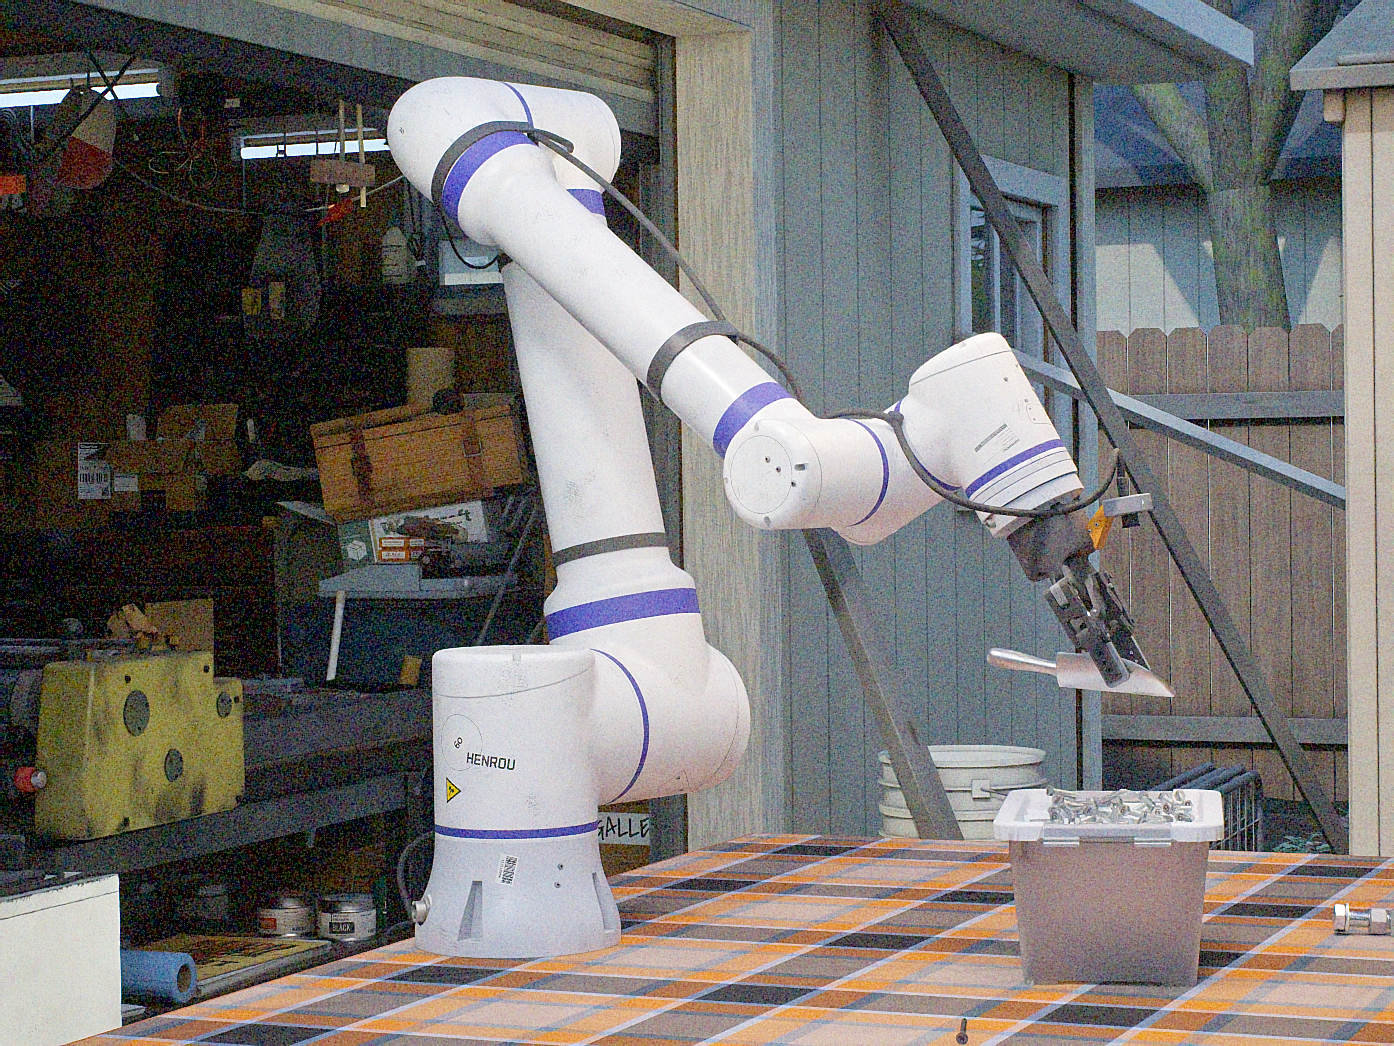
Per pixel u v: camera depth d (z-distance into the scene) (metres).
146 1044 2.446
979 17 6.425
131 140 6.695
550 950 2.851
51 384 8.115
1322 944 2.854
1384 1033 2.413
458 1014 2.559
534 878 2.863
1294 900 3.138
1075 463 7.519
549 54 5.095
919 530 6.293
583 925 2.871
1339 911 2.903
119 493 7.824
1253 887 3.236
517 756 2.862
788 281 5.600
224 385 8.142
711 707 3.051
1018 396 2.761
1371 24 4.125
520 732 2.862
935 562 6.389
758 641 5.404
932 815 5.231
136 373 8.414
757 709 5.408
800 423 2.729
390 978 2.744
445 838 2.898
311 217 8.131
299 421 7.939
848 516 2.769
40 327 8.123
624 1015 2.542
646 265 2.895
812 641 5.705
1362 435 4.011
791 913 3.101
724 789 5.436
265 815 4.664
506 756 2.861
